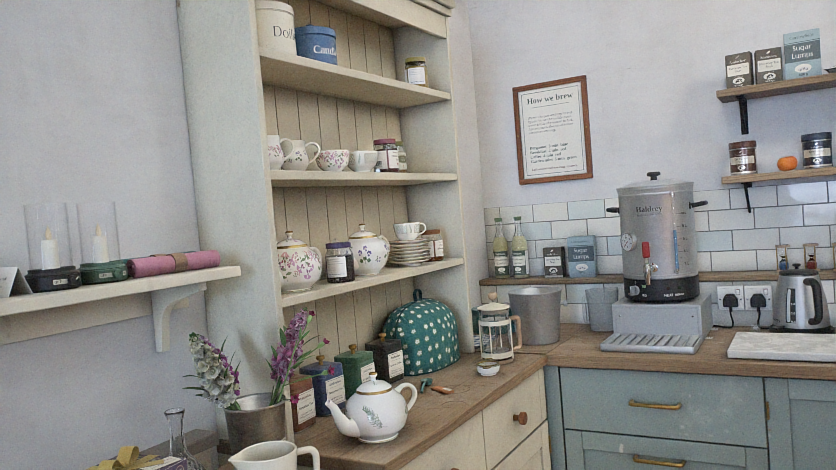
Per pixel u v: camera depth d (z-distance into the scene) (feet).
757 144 8.008
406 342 6.769
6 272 3.653
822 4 7.583
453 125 7.497
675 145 8.466
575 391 7.169
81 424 4.314
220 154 5.013
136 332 4.694
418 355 6.765
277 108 6.003
